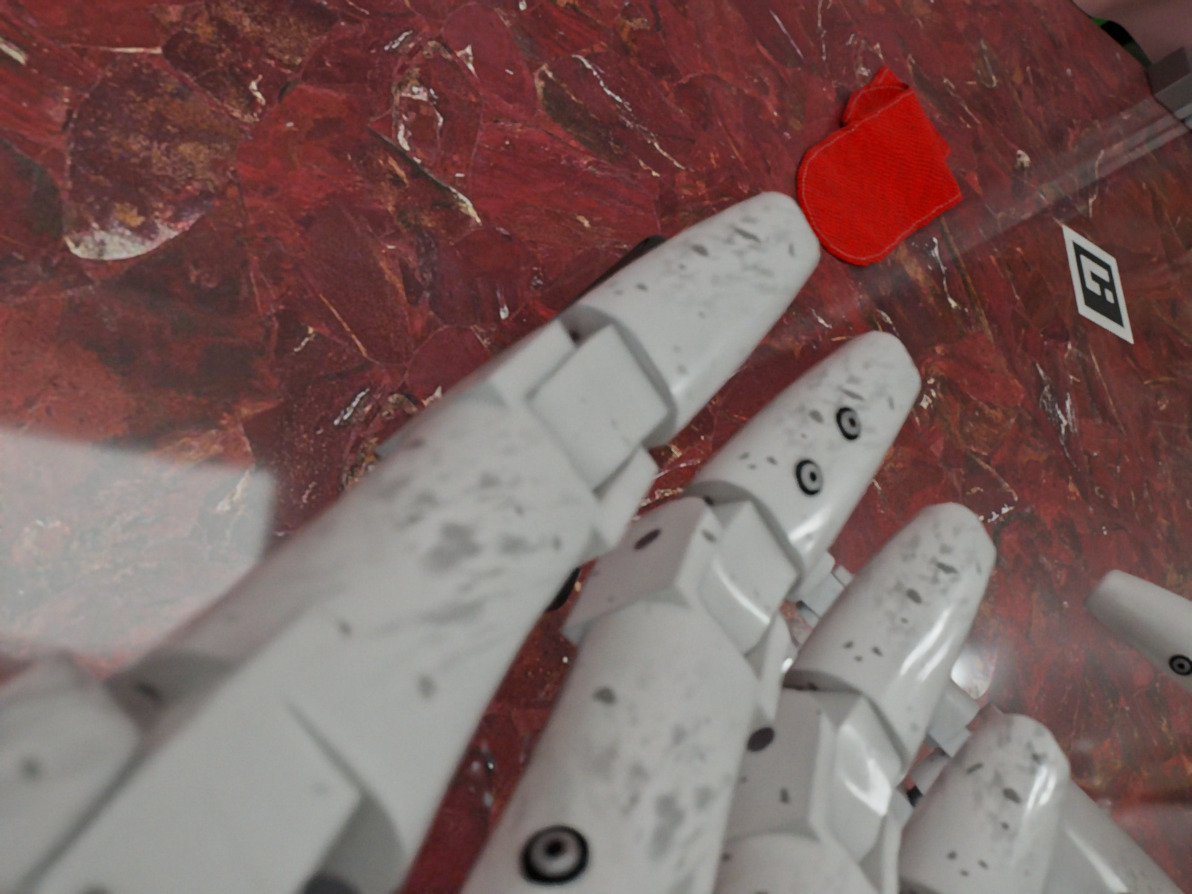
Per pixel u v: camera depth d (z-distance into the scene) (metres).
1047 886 0.153
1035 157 0.578
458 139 0.290
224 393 0.220
